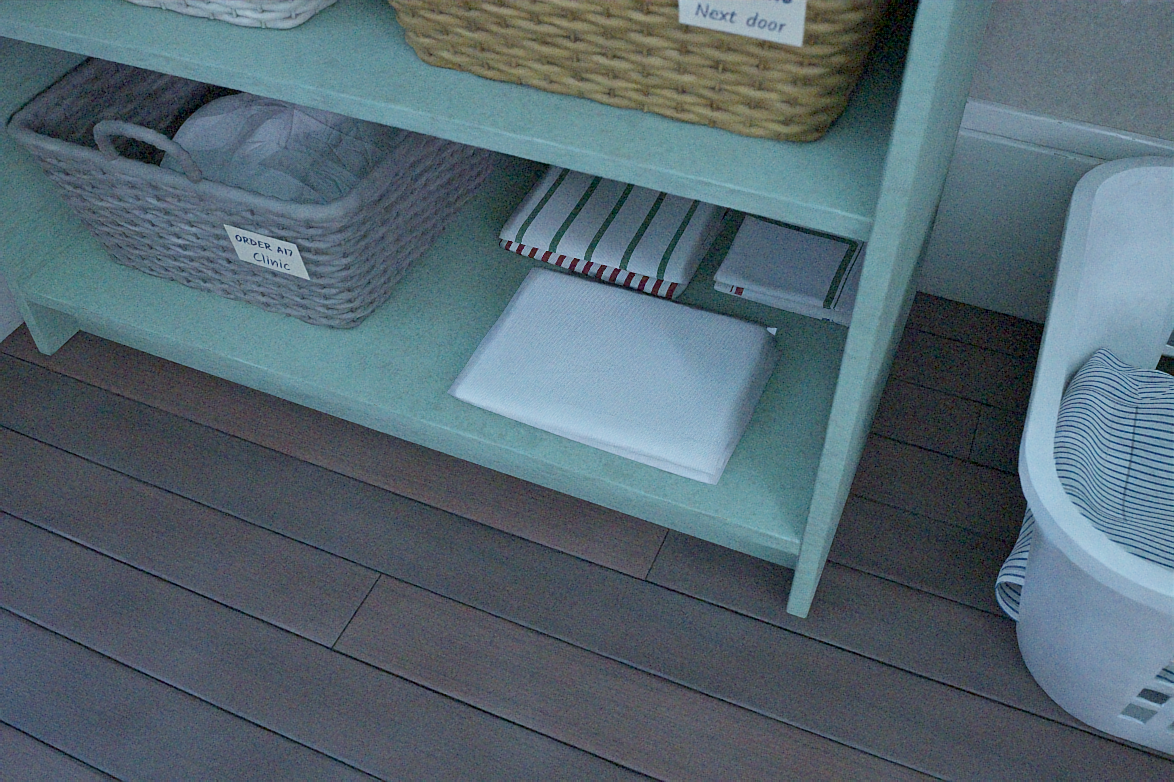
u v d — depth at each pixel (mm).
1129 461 949
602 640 914
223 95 1232
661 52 681
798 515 881
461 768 835
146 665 897
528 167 1221
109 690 881
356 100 751
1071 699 840
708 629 921
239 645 911
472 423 952
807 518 839
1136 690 778
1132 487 932
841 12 614
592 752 844
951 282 1194
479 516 1006
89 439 1073
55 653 905
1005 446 1061
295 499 1020
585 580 956
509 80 757
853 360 713
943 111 695
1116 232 987
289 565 968
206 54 795
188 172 903
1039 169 1065
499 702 875
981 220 1128
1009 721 859
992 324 1184
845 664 897
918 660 898
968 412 1093
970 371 1133
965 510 1007
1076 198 923
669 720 863
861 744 847
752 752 843
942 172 964
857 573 959
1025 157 1062
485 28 723
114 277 1093
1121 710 809
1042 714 862
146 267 1088
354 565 968
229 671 894
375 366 1002
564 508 1012
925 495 1020
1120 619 720
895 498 1017
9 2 860
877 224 637
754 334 997
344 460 1053
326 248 930
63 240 1124
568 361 978
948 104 731
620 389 952
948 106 738
